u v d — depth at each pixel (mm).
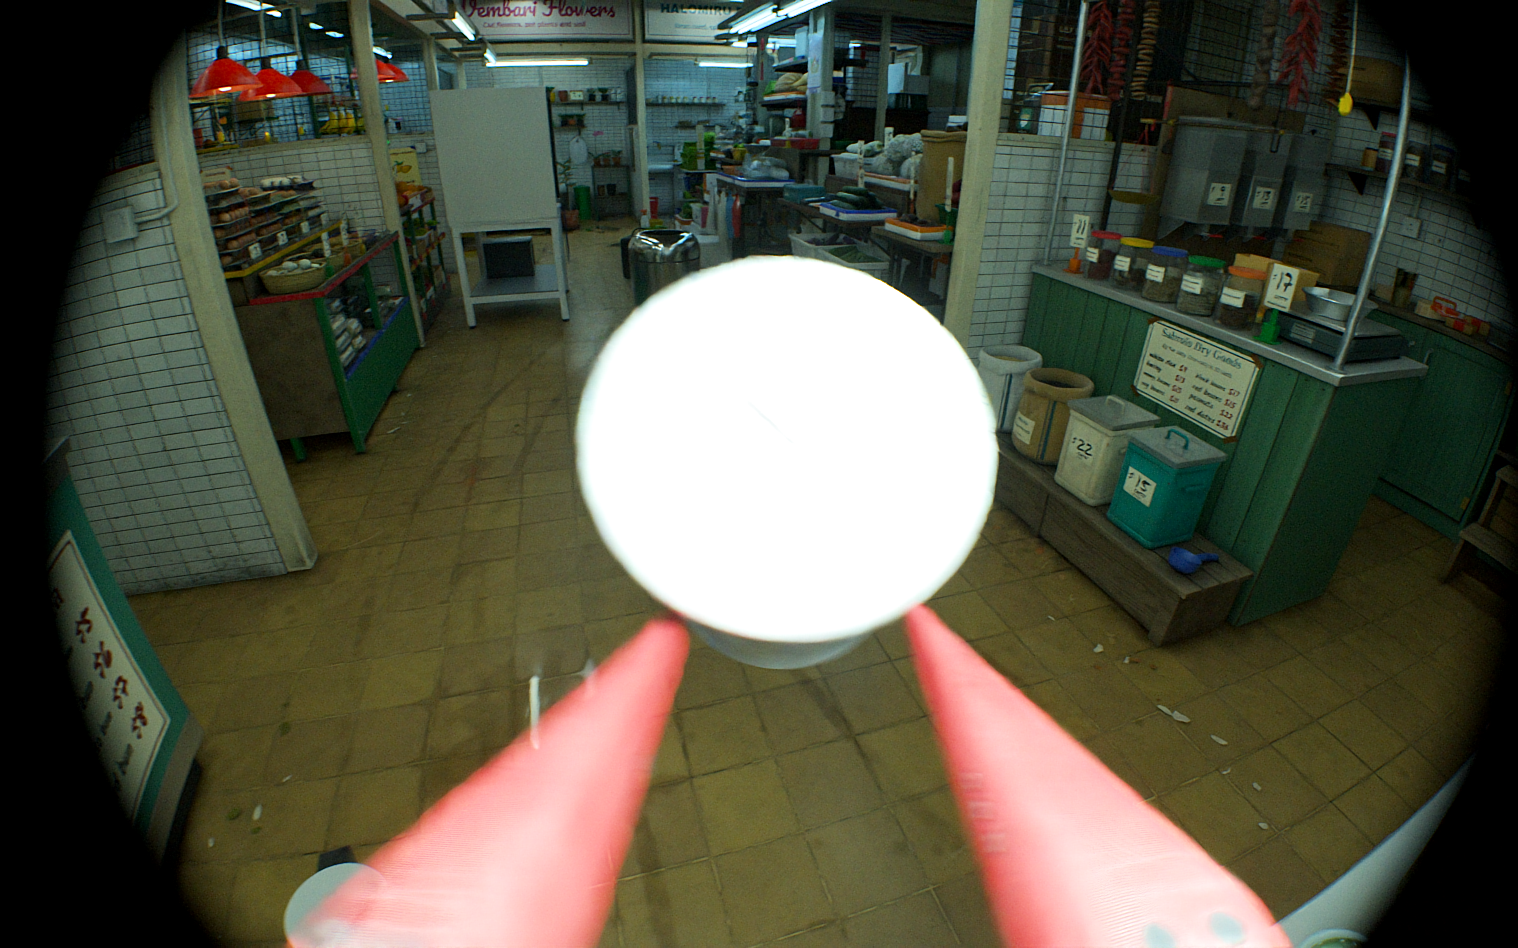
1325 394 1544
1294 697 1642
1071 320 2422
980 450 132
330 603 1910
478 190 4081
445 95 3764
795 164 4673
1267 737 1528
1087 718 1605
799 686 1694
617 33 7554
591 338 4316
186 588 1921
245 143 4808
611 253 7072
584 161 9594
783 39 5906
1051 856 66
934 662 124
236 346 1708
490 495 2508
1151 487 1840
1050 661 1786
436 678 1672
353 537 2226
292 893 1124
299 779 1362
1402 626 1877
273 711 1526
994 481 2537
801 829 1339
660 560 122
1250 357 1741
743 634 124
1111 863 62
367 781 1379
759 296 145
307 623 1824
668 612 156
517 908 64
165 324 1579
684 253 3162
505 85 8809
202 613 1824
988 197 2387
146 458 1709
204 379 1681
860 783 1442
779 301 145
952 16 4500
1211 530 1946
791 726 1580
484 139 3951
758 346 141
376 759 1434
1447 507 2309
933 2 4412
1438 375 2286
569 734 96
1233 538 1871
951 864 1270
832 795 1413
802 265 146
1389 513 2512
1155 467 1818
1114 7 2540
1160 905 55
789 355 140
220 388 1717
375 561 2109
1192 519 1884
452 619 1878
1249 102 1540
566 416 3185
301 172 3435
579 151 9500
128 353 1569
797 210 3997
